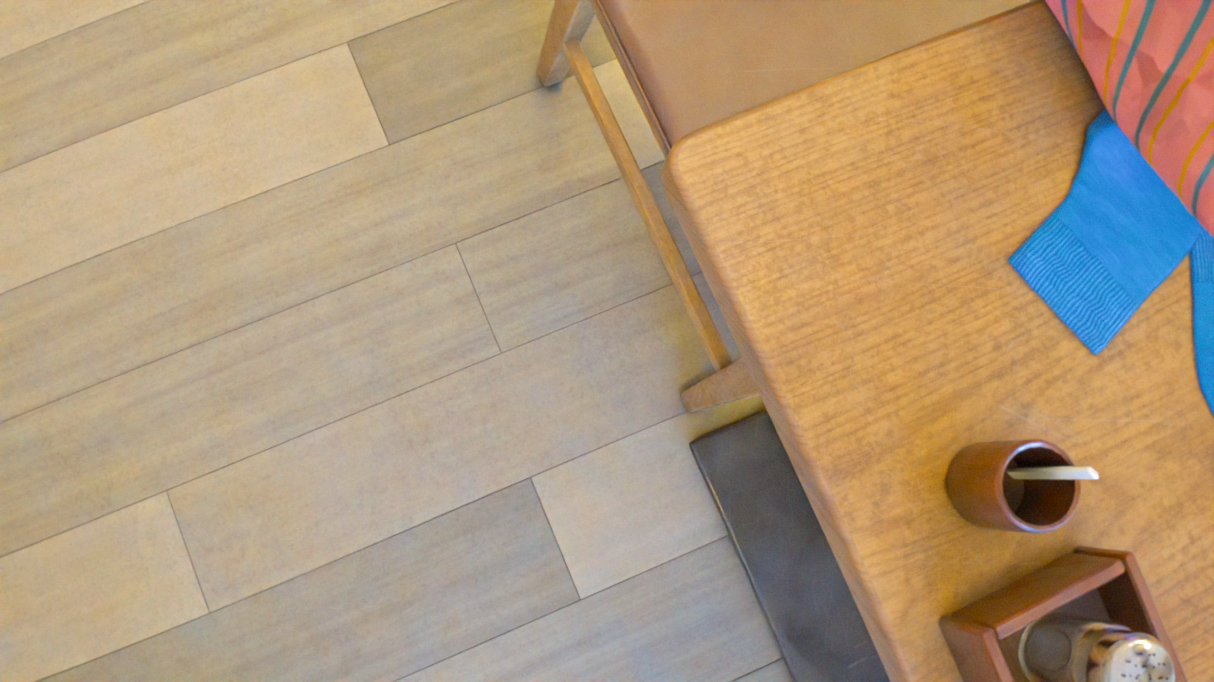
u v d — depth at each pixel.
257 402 1.183
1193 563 0.470
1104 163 0.505
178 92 1.255
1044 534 0.471
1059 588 0.427
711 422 1.194
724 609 1.153
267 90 1.259
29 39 1.263
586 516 1.168
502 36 1.283
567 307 1.216
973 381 0.485
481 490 1.171
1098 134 0.505
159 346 1.192
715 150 0.504
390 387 1.191
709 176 0.501
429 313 1.210
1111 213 0.501
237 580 1.143
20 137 1.237
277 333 1.199
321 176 1.239
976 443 0.472
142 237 1.217
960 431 0.480
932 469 0.476
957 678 0.457
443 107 1.262
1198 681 0.459
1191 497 0.477
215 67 1.263
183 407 1.179
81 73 1.256
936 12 0.821
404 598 1.145
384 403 1.187
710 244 0.495
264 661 1.127
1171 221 0.502
